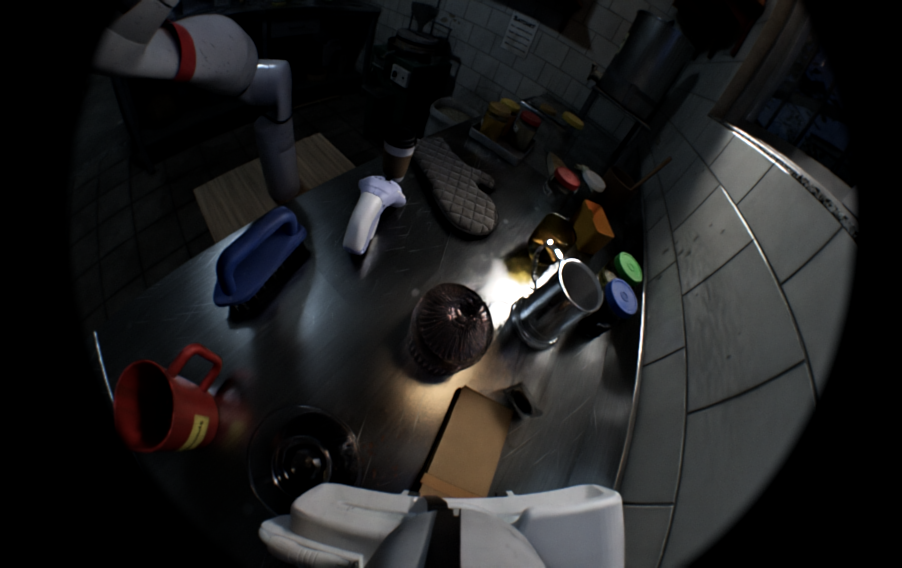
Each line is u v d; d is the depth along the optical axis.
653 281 0.436
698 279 0.309
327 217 0.409
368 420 0.247
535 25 1.357
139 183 0.953
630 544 0.117
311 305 0.309
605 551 0.059
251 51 0.240
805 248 0.134
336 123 2.024
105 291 0.551
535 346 0.374
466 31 1.625
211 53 0.169
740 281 0.221
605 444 0.252
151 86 0.865
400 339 0.326
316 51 2.018
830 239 0.102
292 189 0.581
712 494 0.094
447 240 0.469
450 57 1.795
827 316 0.080
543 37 1.373
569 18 1.232
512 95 1.674
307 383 0.247
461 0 1.524
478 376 0.326
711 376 0.188
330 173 0.693
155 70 0.104
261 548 0.104
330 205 0.426
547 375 0.356
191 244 0.958
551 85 1.492
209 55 0.167
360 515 0.084
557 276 0.336
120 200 0.821
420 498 0.121
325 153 0.738
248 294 0.252
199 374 0.191
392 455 0.229
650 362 0.305
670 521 0.107
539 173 0.757
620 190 0.638
